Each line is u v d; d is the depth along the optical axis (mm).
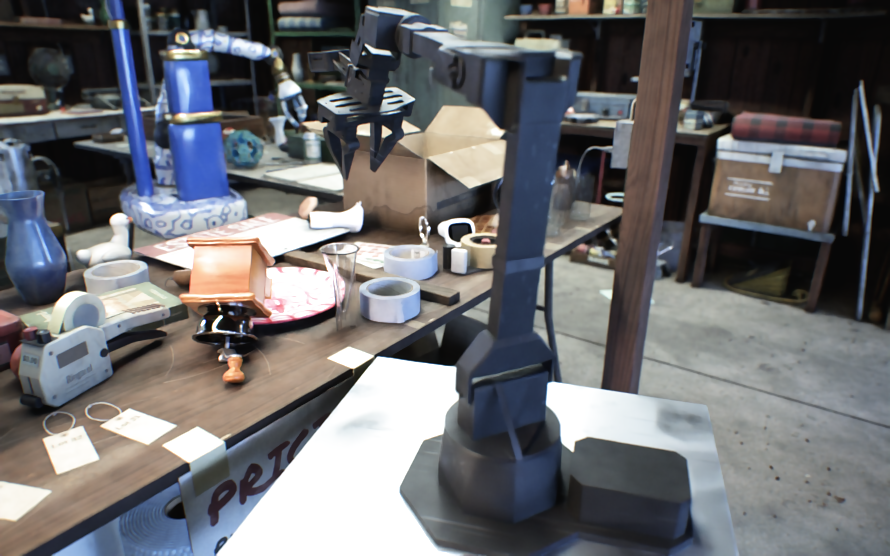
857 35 3061
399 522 620
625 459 633
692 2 1485
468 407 609
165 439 750
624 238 1688
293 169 2284
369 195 1614
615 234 4007
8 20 3810
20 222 1071
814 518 1661
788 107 3384
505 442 610
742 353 2564
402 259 1249
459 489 617
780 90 3367
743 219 3009
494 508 607
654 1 1469
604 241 3843
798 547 1563
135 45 4748
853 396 2250
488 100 491
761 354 2557
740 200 2991
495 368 590
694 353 2559
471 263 1325
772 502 1721
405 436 754
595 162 3778
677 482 601
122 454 721
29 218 1076
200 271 922
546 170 521
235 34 4833
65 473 687
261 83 5638
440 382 874
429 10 3866
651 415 805
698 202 3195
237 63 5519
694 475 693
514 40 4028
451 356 2024
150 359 938
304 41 5302
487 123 1843
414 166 1504
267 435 802
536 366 636
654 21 1482
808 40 3222
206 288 914
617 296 1751
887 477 1824
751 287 3196
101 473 688
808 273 3336
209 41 2197
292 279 1225
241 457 773
